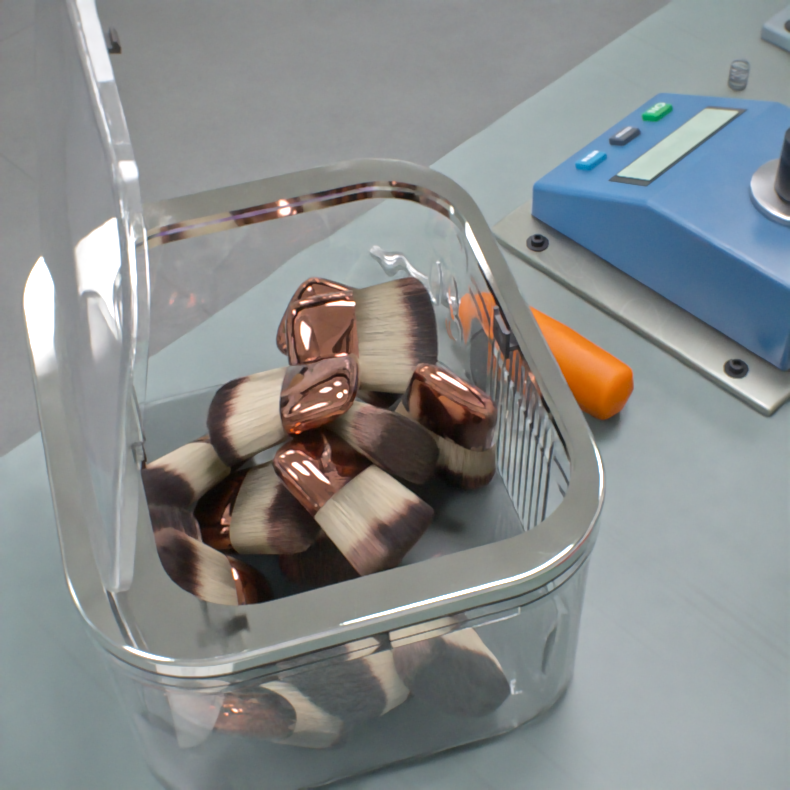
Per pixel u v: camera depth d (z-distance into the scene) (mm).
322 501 622
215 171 2178
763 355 745
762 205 734
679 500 700
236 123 2252
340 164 669
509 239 817
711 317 759
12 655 656
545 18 2407
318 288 702
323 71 2332
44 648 658
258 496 658
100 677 647
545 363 583
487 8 2431
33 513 709
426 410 661
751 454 717
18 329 1973
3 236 2099
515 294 609
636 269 783
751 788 601
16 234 2100
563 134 885
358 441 649
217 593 612
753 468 711
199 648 501
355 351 683
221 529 659
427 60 2342
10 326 1977
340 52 2365
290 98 2289
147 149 2218
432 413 659
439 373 648
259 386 661
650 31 952
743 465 712
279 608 510
